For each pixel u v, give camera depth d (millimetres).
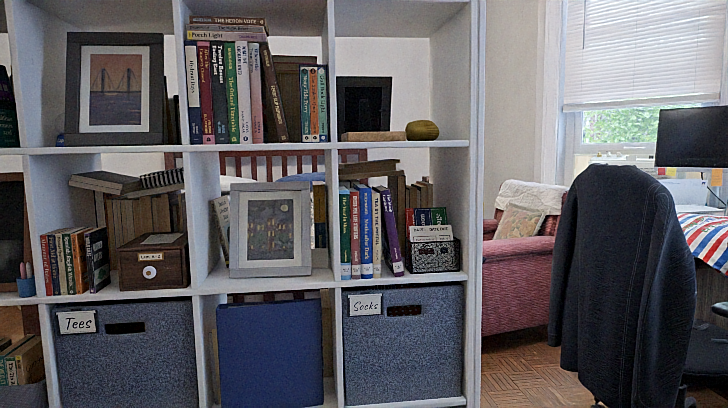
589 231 1504
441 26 1363
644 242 1309
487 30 3853
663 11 2536
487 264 2316
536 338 2581
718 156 2073
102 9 1139
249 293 2002
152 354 1156
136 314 1137
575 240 1682
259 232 1244
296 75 1335
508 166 3543
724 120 2063
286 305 1193
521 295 2418
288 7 1150
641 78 2647
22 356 1120
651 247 1235
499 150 3696
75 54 1106
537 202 2659
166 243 1158
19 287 1087
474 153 1178
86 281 1134
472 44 1143
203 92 1089
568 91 2964
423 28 1382
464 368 1271
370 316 1214
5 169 3874
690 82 2480
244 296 2036
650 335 1234
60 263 1095
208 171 1304
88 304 1290
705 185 2093
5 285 1132
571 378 2137
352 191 1197
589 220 1503
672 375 1234
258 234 1243
